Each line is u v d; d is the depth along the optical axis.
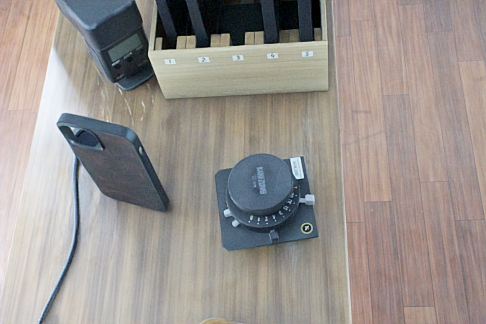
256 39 0.759
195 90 0.819
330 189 0.750
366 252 1.549
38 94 1.885
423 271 1.512
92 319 0.706
